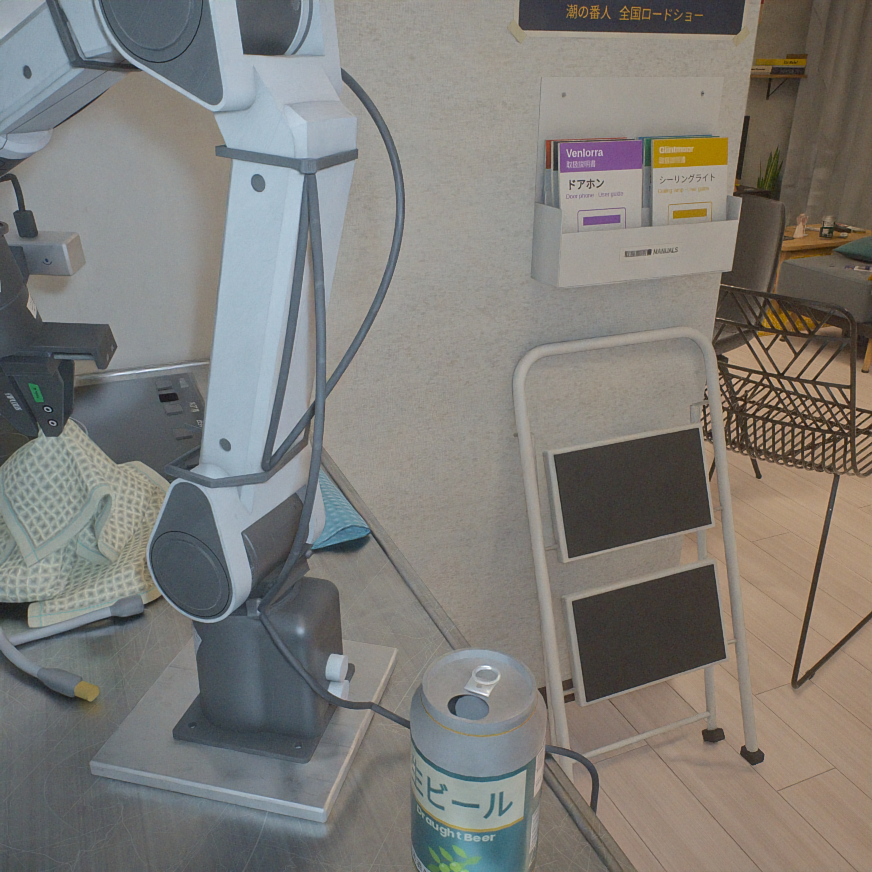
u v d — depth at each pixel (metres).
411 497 1.449
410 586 0.690
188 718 0.533
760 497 2.653
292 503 0.507
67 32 0.388
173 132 1.081
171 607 0.665
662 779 1.610
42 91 0.419
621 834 1.495
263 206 0.381
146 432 0.964
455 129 1.234
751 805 1.555
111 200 1.082
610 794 1.576
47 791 0.498
